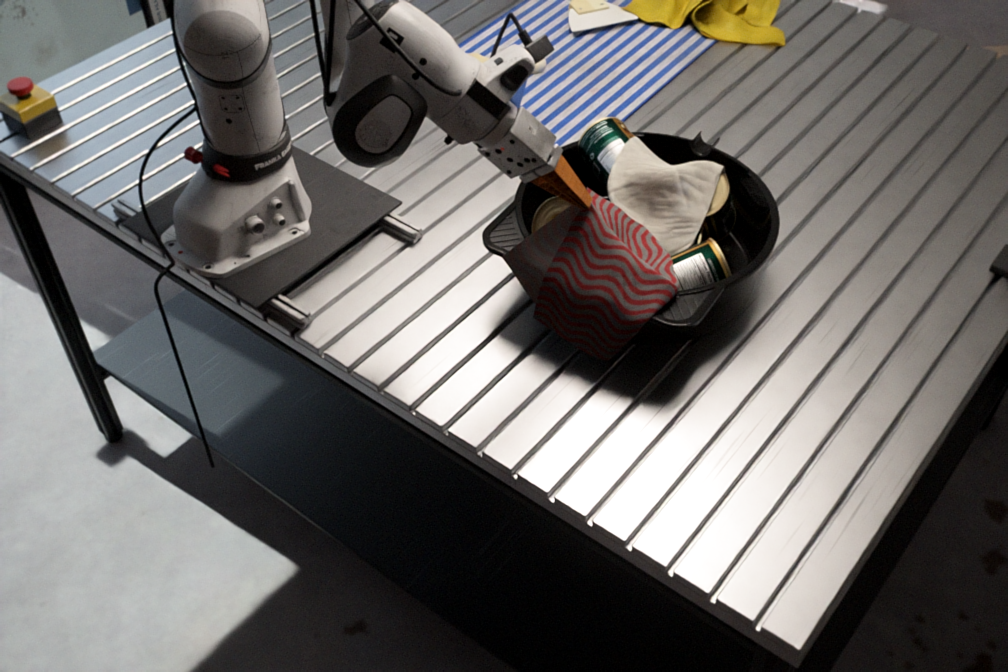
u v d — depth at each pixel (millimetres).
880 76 1870
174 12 1286
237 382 2189
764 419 1317
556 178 1293
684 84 1856
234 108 1375
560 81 1858
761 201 1479
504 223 1429
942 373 1370
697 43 1945
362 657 2006
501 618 1803
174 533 2205
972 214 1598
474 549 1900
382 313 1456
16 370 2535
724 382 1361
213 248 1463
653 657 1750
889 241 1555
